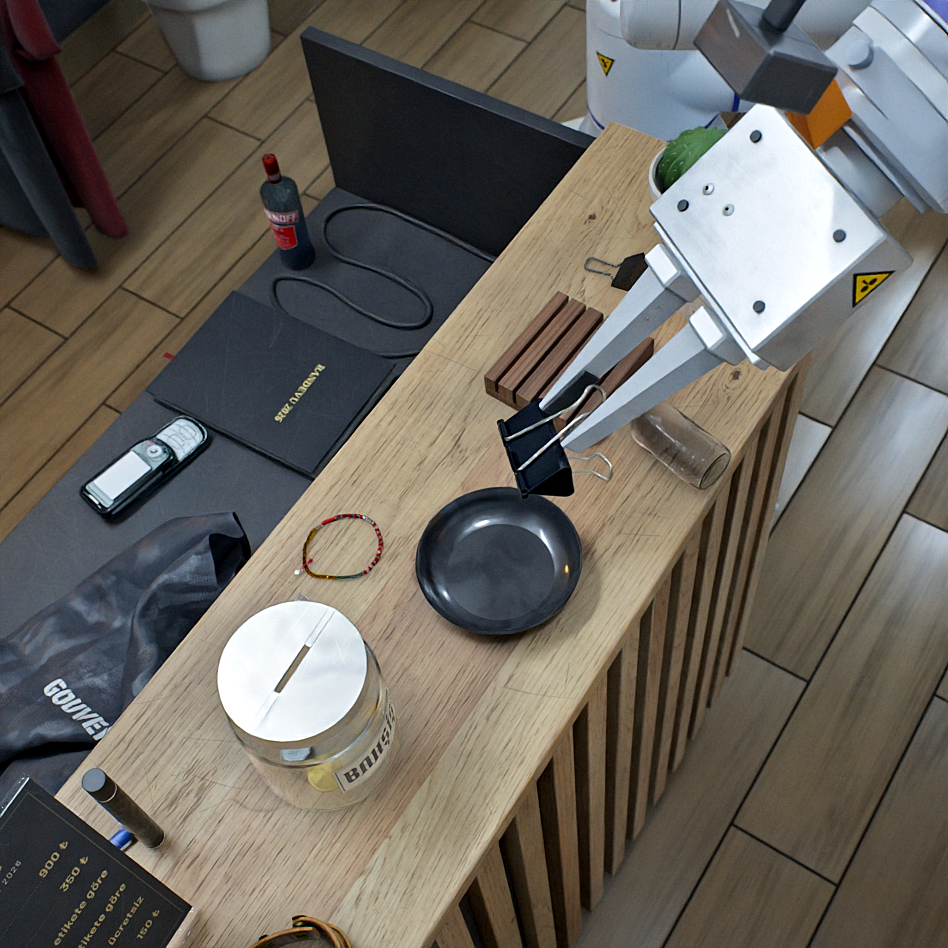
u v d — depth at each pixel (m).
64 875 0.686
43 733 1.083
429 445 0.984
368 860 0.815
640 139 1.146
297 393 1.292
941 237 2.352
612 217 1.098
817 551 2.022
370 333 1.358
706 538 1.202
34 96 2.159
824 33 0.655
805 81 0.509
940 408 2.149
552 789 1.099
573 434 0.653
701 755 1.857
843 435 2.135
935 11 0.531
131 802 0.773
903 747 1.840
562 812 1.168
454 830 0.821
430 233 1.429
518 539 0.927
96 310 2.420
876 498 2.065
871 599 1.970
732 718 1.884
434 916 0.792
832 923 1.717
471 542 0.929
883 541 2.022
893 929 1.707
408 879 0.806
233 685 0.749
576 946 1.727
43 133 2.306
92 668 1.145
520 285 1.065
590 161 1.136
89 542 1.243
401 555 0.934
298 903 0.803
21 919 0.667
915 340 2.230
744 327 0.591
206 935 0.797
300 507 0.963
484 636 0.893
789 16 0.507
